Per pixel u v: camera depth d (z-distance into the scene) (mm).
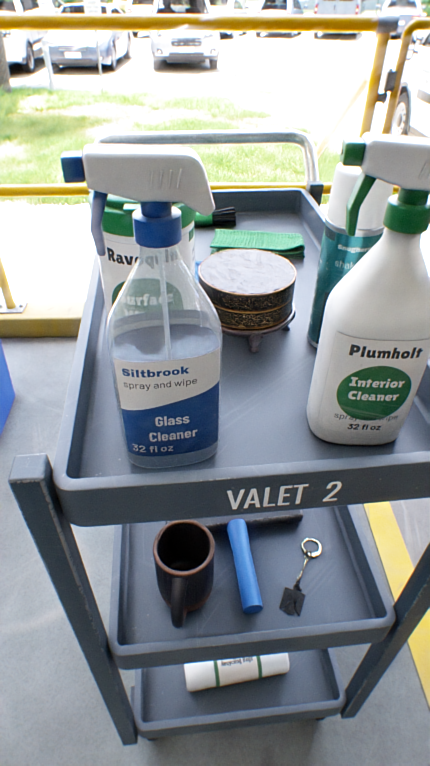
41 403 1746
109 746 961
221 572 727
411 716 1004
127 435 421
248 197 918
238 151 6460
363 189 337
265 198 922
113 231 447
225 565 736
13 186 1725
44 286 3746
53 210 4987
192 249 496
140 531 780
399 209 340
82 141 6622
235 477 385
